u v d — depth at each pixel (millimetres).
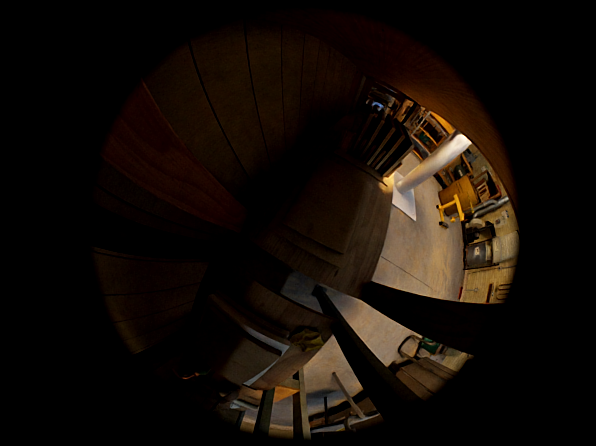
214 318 133
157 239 76
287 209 320
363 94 808
